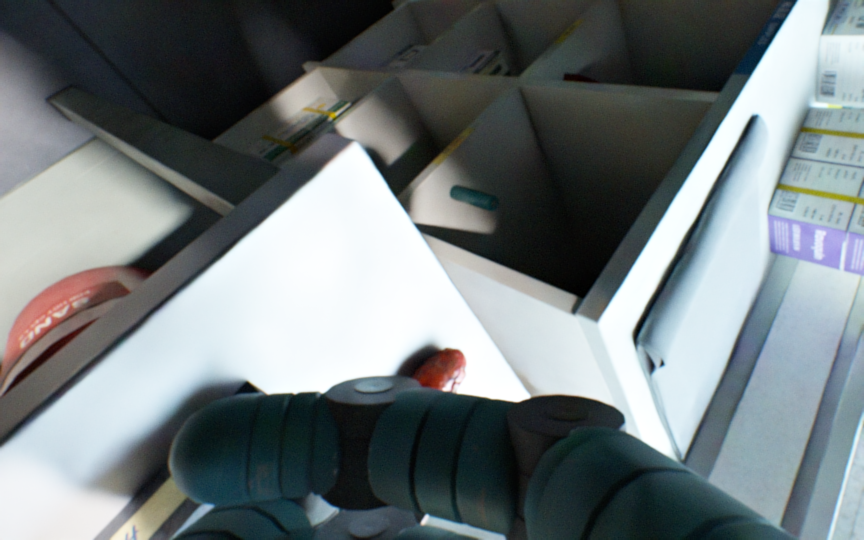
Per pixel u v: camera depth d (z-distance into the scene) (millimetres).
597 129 586
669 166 557
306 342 240
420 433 115
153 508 188
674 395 469
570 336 374
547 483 94
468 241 610
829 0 645
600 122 575
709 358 552
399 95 792
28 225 593
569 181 700
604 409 116
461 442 111
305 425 119
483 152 595
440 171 549
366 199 248
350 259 248
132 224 672
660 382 429
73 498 180
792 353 641
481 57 877
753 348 687
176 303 192
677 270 400
